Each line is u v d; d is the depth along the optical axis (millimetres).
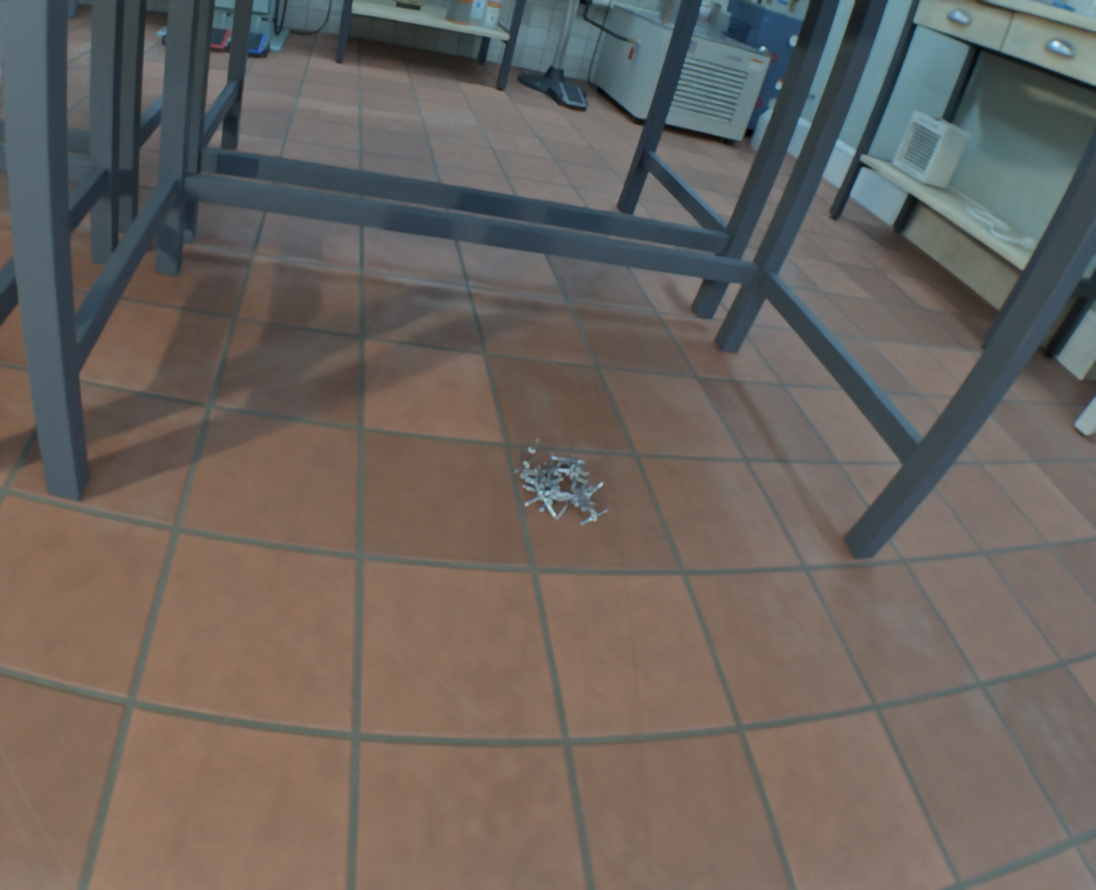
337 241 1332
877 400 733
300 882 378
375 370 986
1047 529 711
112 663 530
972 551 687
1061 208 1066
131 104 1126
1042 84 1387
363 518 735
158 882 364
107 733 469
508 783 461
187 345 978
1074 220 464
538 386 994
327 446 834
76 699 491
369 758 479
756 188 1104
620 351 1104
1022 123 1463
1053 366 1210
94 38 954
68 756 443
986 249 1566
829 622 605
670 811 428
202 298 1093
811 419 967
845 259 1647
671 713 519
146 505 707
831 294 1423
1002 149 1541
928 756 433
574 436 897
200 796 433
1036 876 295
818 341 881
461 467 824
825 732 480
